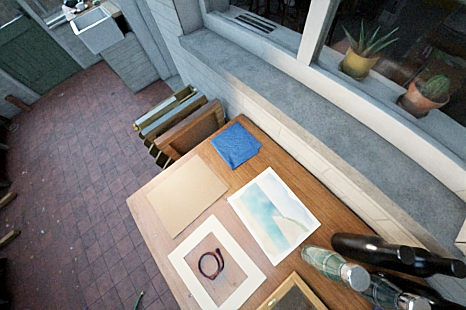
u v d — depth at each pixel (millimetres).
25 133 2145
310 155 558
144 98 2141
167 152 839
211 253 529
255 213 576
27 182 1753
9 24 1739
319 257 377
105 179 1660
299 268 489
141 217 611
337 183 530
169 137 771
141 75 2098
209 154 702
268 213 571
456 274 235
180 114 853
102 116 2084
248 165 662
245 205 592
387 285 300
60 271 1291
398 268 352
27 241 1435
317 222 541
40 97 2479
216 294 481
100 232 1420
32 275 1287
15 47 1924
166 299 1152
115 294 1189
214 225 572
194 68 927
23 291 1228
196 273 513
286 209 571
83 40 1459
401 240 429
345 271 280
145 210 622
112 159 1762
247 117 783
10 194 1621
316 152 519
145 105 2079
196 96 864
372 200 438
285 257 508
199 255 536
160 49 1912
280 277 485
